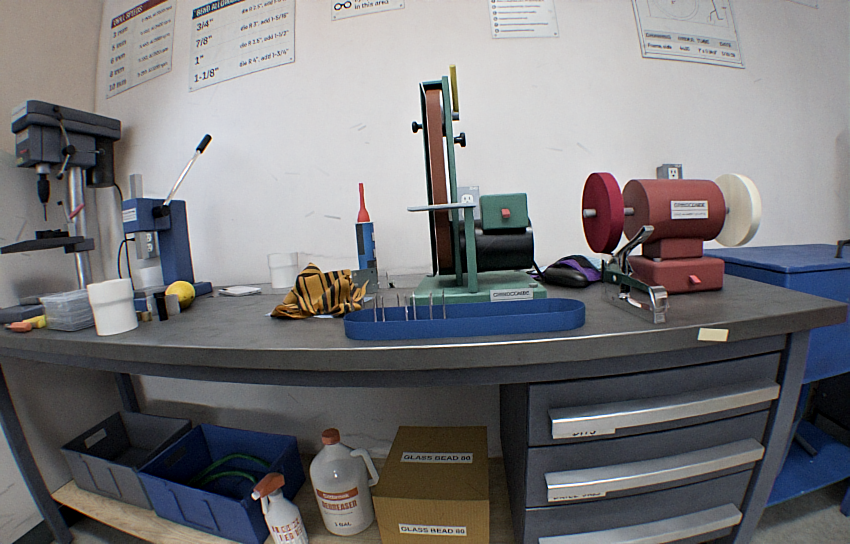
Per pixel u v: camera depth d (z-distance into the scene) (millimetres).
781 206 933
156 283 953
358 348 432
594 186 596
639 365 456
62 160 811
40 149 725
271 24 994
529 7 924
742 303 449
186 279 931
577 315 436
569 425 445
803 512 722
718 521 453
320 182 1066
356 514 780
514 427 648
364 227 885
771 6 814
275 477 690
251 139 1064
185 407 1257
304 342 463
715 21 857
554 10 918
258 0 982
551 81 959
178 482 880
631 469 467
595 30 918
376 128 1027
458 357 422
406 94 1004
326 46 998
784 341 428
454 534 689
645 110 943
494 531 775
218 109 1058
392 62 991
